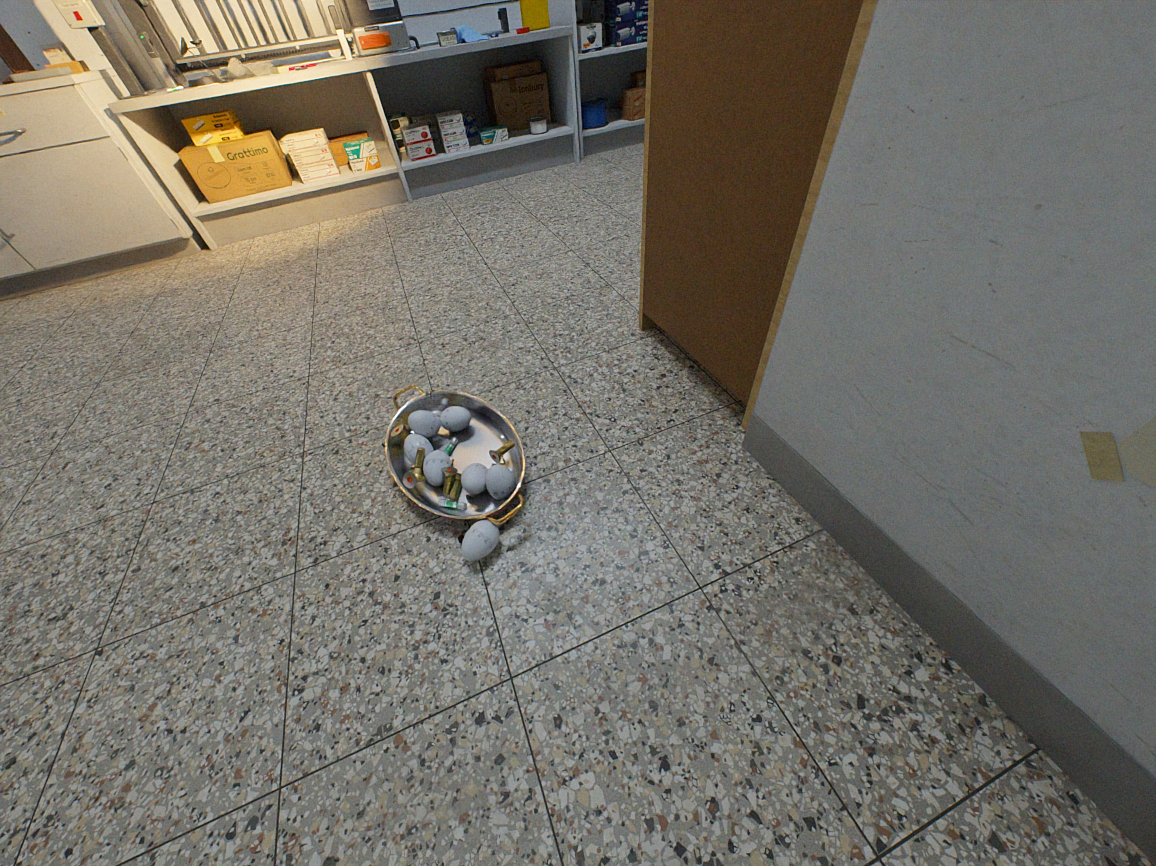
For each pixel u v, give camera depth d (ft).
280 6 5.725
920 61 1.204
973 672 1.684
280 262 5.689
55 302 5.550
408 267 5.124
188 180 6.251
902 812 1.461
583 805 1.561
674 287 2.948
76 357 4.423
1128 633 1.198
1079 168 0.995
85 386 4.000
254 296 5.014
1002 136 1.099
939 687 1.694
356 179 6.463
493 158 7.057
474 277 4.739
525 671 1.894
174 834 1.629
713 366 2.827
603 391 3.160
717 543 2.222
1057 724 1.452
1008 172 1.111
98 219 5.528
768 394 2.274
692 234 2.567
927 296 1.390
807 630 1.888
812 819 1.472
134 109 5.125
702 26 1.982
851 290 1.631
